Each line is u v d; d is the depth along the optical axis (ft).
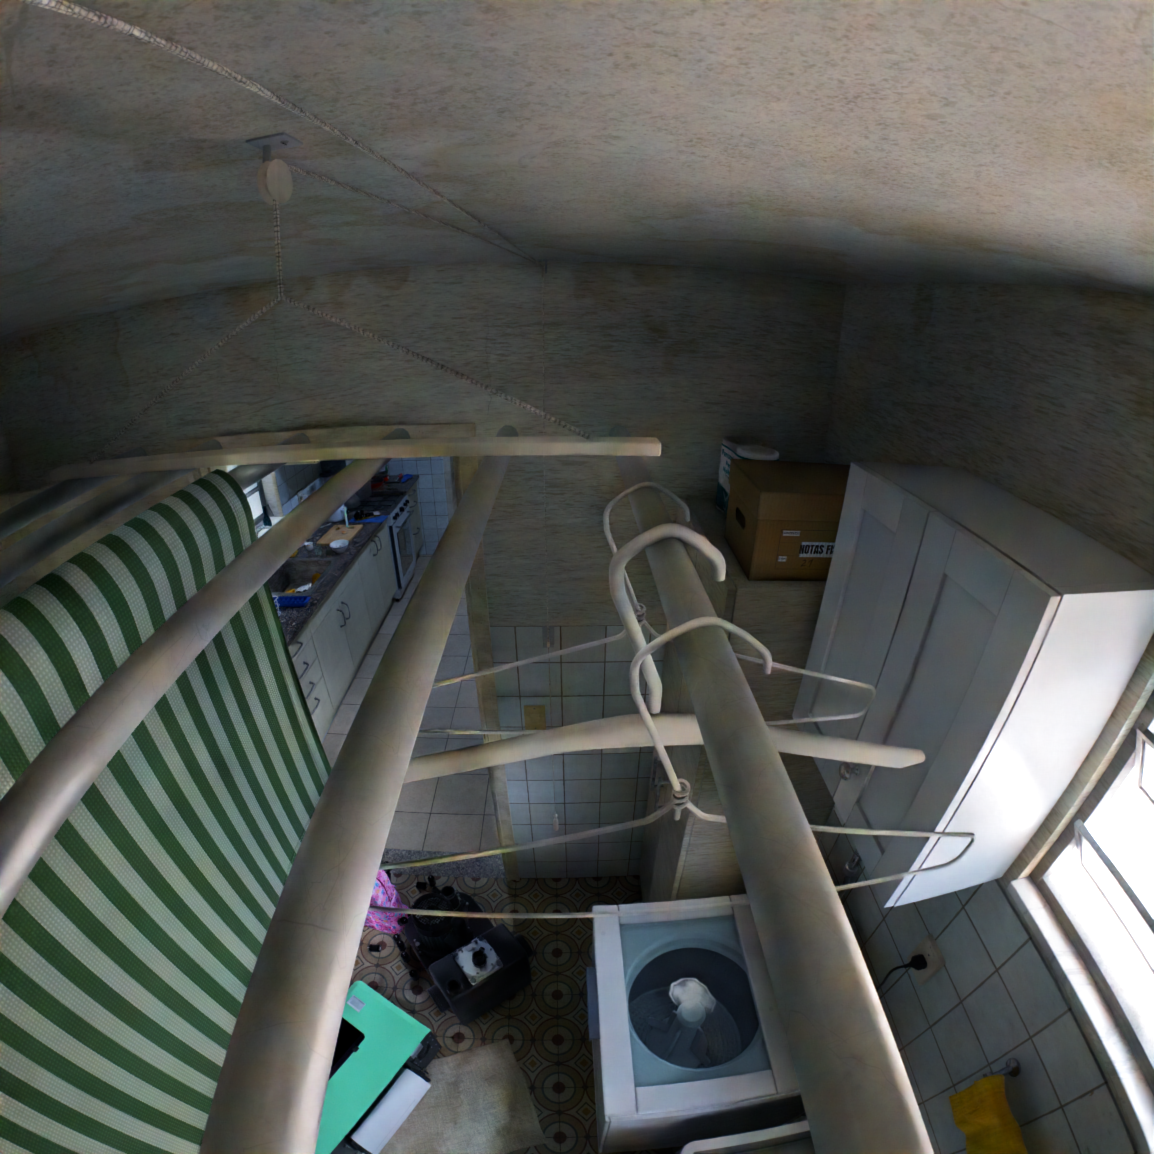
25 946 0.389
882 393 3.987
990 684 1.843
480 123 0.968
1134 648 1.712
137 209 1.117
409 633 0.572
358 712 0.467
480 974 5.476
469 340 4.473
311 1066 0.203
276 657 1.248
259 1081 0.178
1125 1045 1.278
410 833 8.548
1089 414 2.038
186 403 4.458
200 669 0.946
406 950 6.603
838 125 0.855
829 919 0.287
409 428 4.725
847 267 3.180
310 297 4.174
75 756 0.364
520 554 5.409
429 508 17.941
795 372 4.743
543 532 5.319
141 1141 0.416
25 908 0.413
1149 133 0.445
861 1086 0.191
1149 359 1.634
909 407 3.632
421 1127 4.361
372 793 0.381
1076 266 1.542
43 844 0.300
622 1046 3.406
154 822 0.736
